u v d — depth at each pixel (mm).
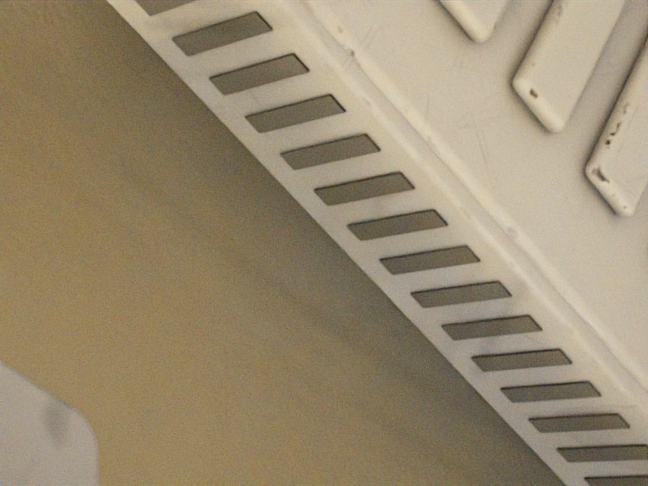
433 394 581
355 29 437
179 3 440
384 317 571
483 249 467
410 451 571
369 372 564
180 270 520
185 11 443
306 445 543
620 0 496
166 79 525
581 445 523
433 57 453
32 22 497
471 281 481
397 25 446
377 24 442
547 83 472
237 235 535
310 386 547
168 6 443
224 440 523
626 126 491
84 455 100
